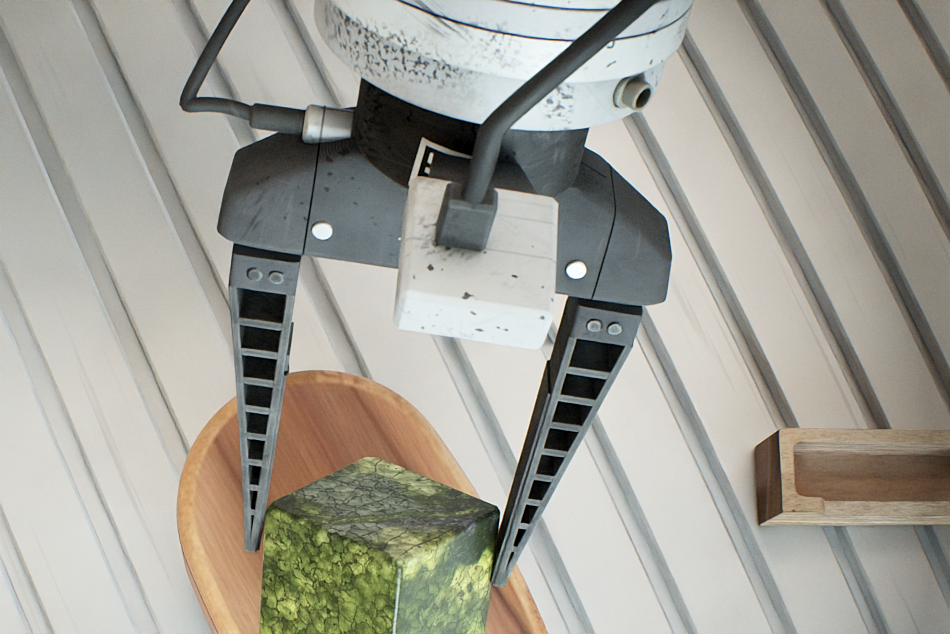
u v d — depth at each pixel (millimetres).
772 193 769
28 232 764
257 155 484
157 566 740
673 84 777
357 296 759
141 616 748
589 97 409
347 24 417
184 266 762
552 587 750
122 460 747
